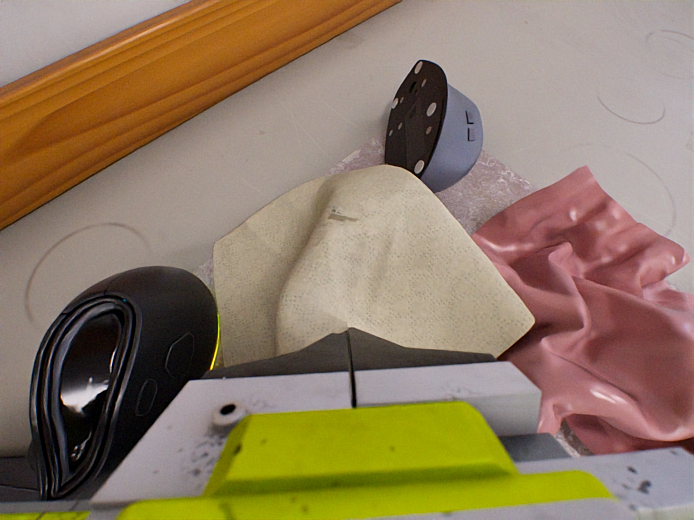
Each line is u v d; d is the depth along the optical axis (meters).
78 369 0.110
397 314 0.154
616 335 0.137
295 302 0.128
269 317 0.181
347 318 0.147
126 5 0.182
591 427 0.151
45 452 0.098
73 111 0.188
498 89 0.270
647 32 0.313
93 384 0.110
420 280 0.152
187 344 0.145
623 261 0.174
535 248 0.197
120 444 0.111
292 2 0.241
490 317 0.146
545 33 0.308
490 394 0.056
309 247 0.140
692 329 0.117
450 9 0.323
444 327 0.153
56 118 0.185
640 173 0.233
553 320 0.145
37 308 0.184
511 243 0.199
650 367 0.119
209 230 0.207
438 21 0.313
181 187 0.222
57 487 0.096
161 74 0.210
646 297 0.179
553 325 0.146
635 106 0.265
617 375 0.127
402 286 0.153
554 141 0.245
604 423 0.155
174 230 0.207
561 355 0.134
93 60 0.178
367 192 0.153
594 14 0.325
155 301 0.137
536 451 0.053
